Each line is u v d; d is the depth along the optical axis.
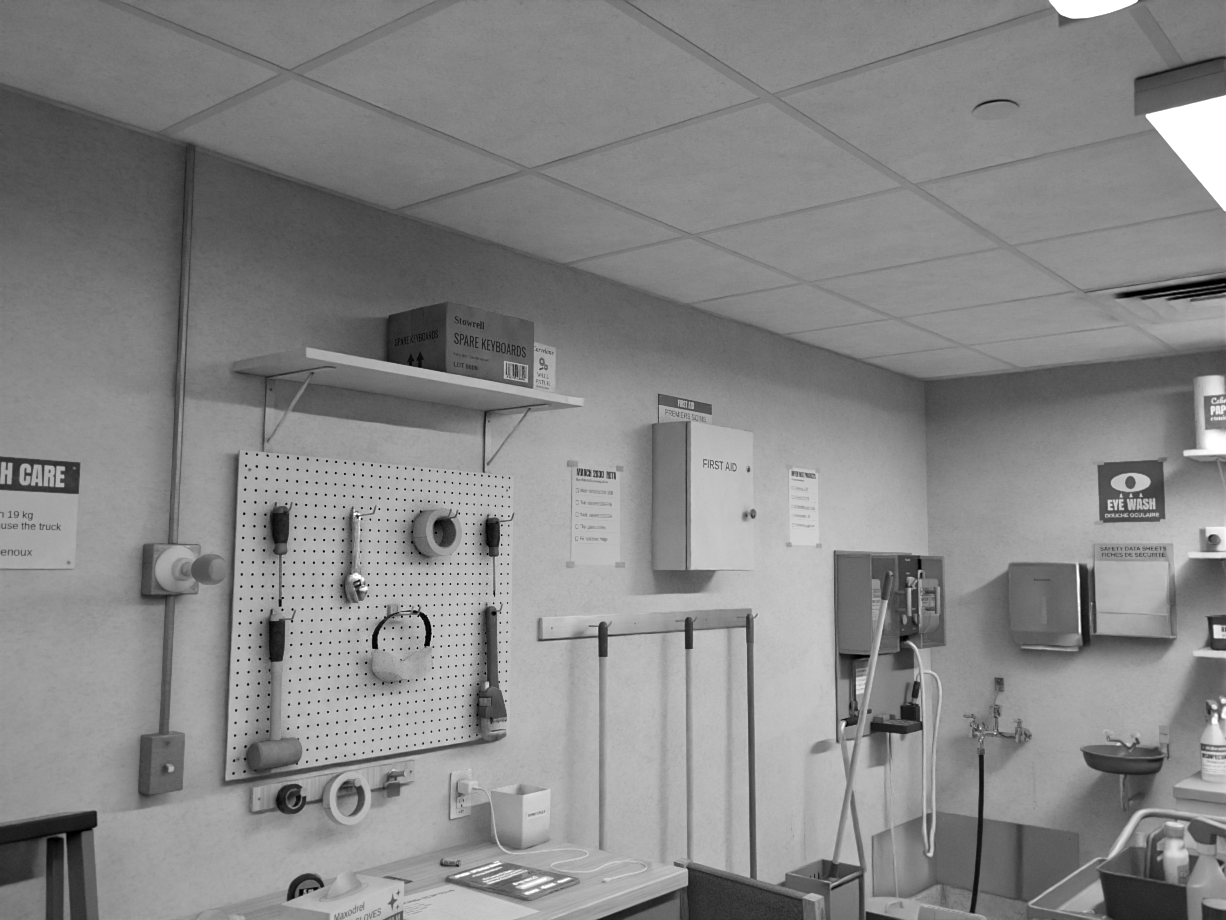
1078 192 2.539
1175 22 1.752
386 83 1.988
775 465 4.048
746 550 3.587
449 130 2.200
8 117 2.027
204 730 2.254
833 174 2.431
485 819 2.837
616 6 1.706
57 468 2.054
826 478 4.340
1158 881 2.415
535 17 1.745
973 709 4.852
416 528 2.655
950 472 5.005
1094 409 4.631
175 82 1.993
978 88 1.993
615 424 3.340
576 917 2.246
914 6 1.705
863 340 4.202
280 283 2.454
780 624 4.011
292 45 1.846
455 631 2.762
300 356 2.196
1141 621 4.384
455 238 2.872
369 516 2.577
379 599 2.585
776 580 4.007
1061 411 4.715
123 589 2.141
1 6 1.729
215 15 1.748
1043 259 3.089
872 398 4.693
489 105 2.079
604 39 1.816
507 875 2.453
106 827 2.091
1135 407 4.529
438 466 2.782
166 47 1.859
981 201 2.604
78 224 2.115
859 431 4.582
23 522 2.002
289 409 2.357
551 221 2.776
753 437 3.942
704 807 3.581
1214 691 4.267
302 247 2.505
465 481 2.818
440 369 2.509
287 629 2.390
